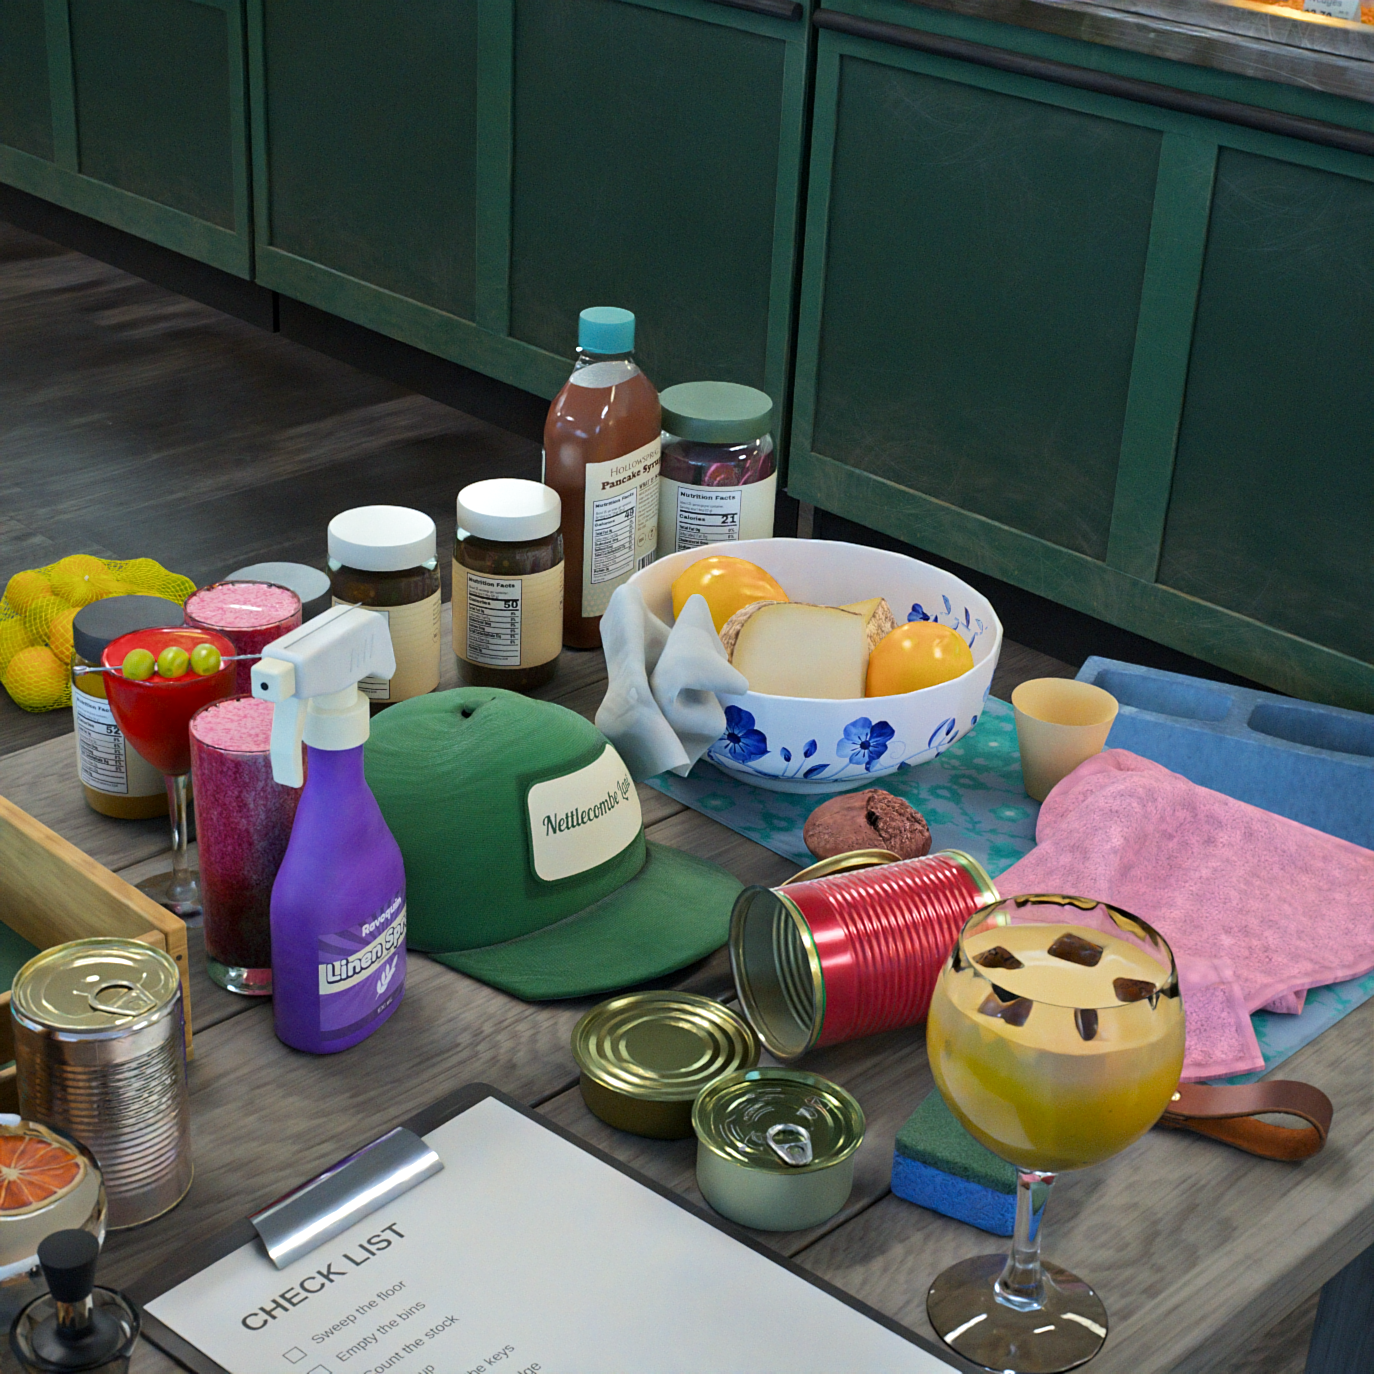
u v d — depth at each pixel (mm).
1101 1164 1158
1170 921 1310
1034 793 1476
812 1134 1110
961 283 3265
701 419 1626
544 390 3930
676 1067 1167
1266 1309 1095
